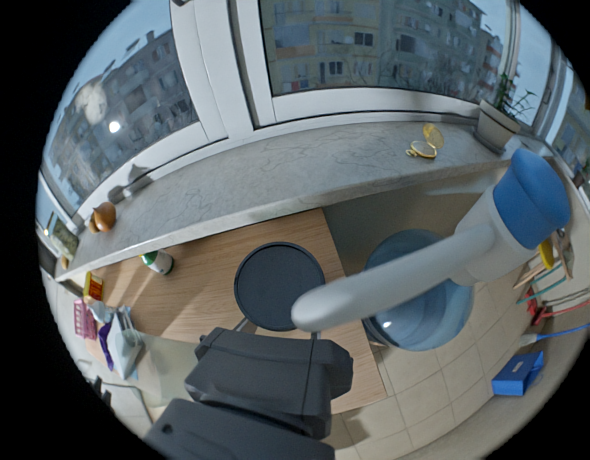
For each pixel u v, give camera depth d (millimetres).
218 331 99
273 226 369
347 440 424
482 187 612
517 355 455
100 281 220
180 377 163
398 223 601
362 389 185
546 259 529
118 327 135
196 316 250
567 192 413
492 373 497
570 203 389
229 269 312
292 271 169
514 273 927
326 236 352
